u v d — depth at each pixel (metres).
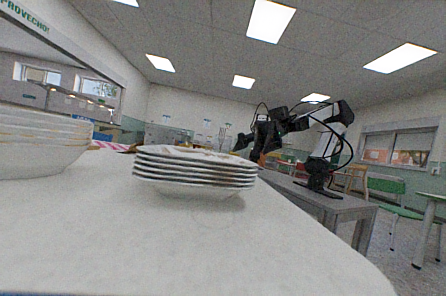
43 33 1.918
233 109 5.229
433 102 2.677
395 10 1.523
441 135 2.506
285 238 0.150
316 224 0.196
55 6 2.001
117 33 2.661
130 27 2.448
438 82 2.493
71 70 4.603
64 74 4.589
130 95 3.933
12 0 1.609
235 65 3.033
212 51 2.707
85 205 0.147
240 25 2.035
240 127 5.297
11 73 4.435
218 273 0.095
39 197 0.147
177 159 0.172
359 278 0.112
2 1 1.543
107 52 2.963
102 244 0.102
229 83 3.931
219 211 0.185
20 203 0.132
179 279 0.086
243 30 2.111
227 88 4.289
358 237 0.516
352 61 2.351
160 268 0.091
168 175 0.166
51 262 0.083
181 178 0.165
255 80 3.521
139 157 0.178
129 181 0.238
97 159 0.351
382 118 3.474
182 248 0.111
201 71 3.537
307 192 0.505
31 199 0.141
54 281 0.074
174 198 0.201
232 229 0.149
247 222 0.169
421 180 2.642
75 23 2.284
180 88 4.973
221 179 0.188
